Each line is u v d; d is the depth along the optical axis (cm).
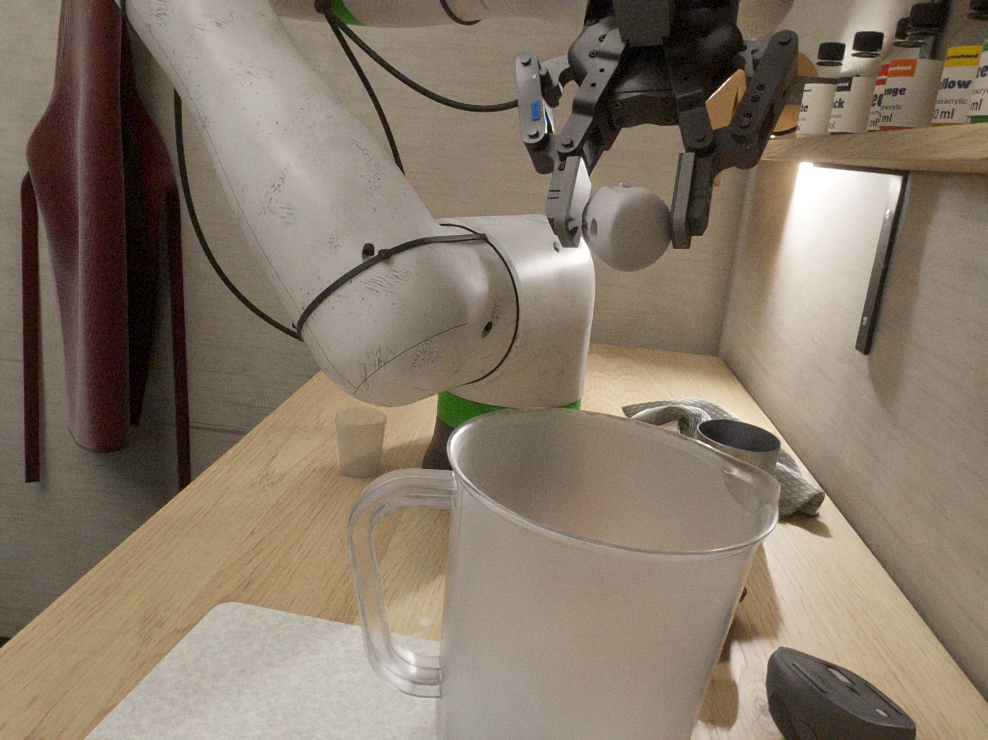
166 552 56.9
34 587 163.2
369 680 44.8
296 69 54.3
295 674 44.7
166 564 55.4
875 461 69.4
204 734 39.7
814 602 58.4
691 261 134.1
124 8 57.0
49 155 133.9
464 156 132.8
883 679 50.0
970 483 54.0
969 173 58.7
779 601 58.0
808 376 89.3
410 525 64.3
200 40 53.8
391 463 76.3
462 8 65.8
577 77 39.5
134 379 148.6
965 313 57.1
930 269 63.2
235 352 145.7
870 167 68.6
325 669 45.4
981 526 52.2
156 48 56.1
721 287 134.9
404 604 53.3
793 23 112.0
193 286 143.0
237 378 147.0
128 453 153.1
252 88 52.5
